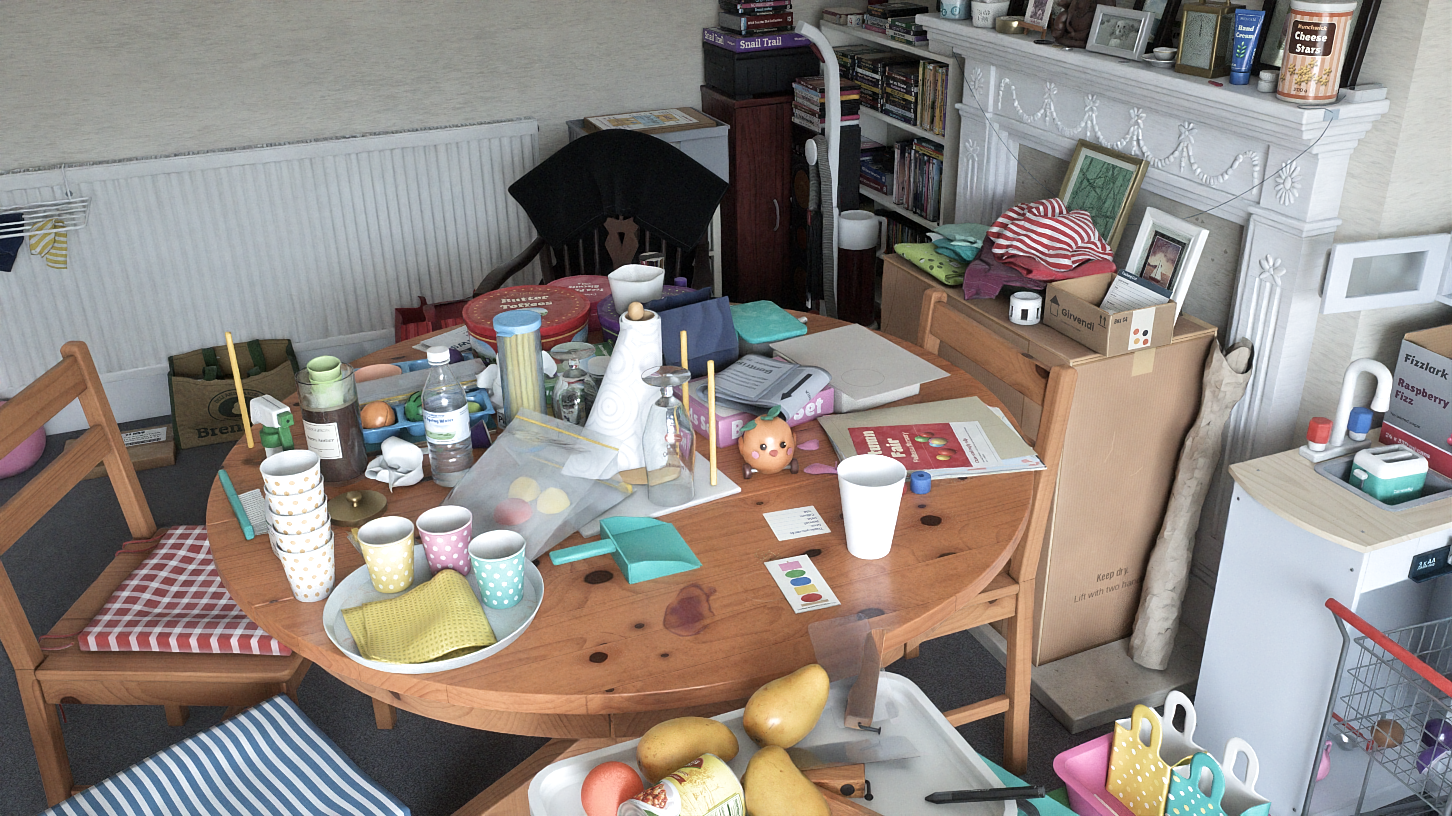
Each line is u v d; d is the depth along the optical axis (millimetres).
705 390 1964
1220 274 2498
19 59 3327
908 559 1632
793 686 1320
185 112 3535
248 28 3512
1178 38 2501
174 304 3646
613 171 3099
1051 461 2039
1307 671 2073
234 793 1671
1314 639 2046
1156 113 2522
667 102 4080
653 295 2161
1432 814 2180
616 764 1226
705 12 4009
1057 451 2035
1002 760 2373
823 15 4171
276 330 3792
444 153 3776
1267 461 2147
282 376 3615
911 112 3589
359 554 1668
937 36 3049
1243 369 2341
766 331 2202
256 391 3571
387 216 3785
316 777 1679
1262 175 2293
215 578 2150
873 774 1292
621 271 2208
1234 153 2347
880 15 3717
